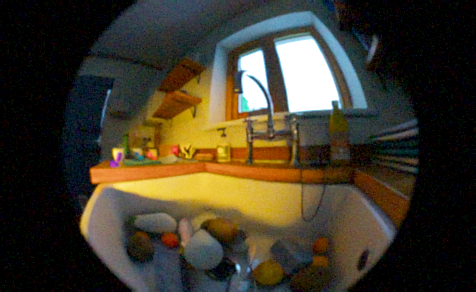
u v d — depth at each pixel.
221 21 0.736
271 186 0.307
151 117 1.027
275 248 0.187
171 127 1.100
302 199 0.251
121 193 0.179
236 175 0.398
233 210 0.378
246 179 0.361
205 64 0.826
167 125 1.205
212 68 0.761
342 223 0.153
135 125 1.147
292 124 0.346
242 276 0.133
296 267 0.108
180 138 0.958
